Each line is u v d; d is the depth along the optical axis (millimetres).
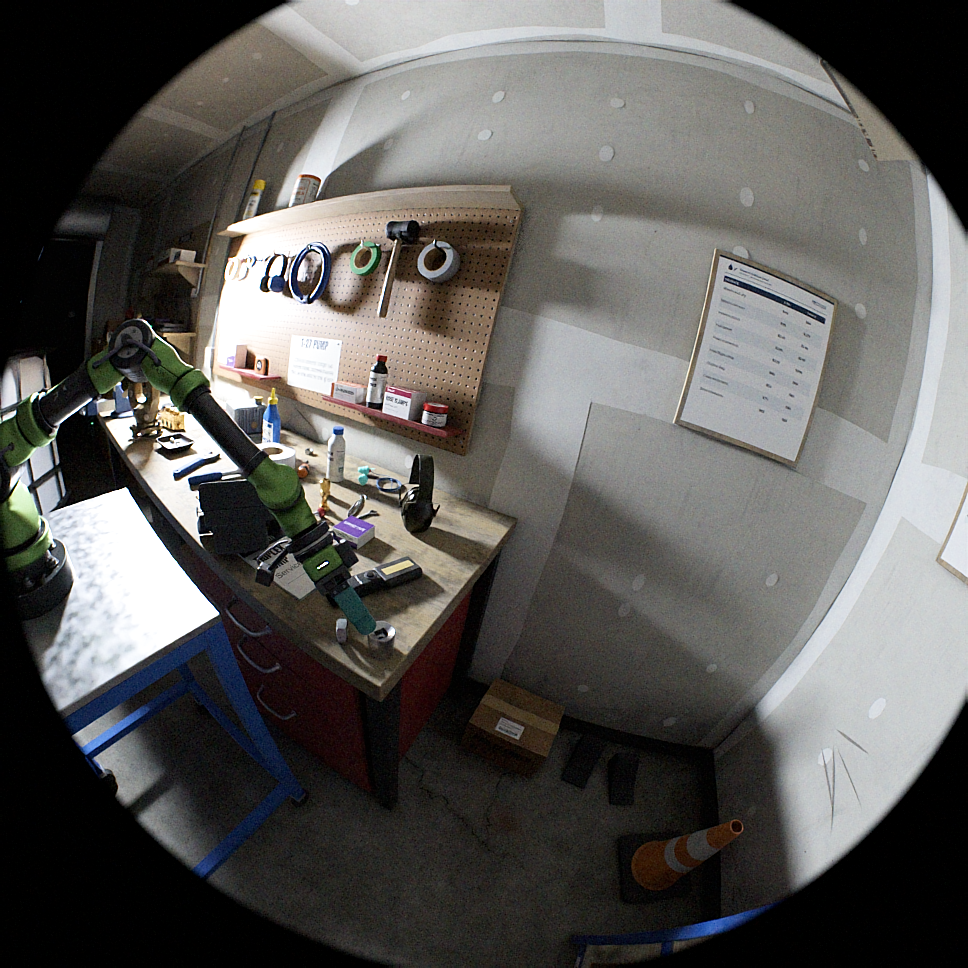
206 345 1401
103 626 227
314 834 540
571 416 907
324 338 1079
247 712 424
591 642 1048
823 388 663
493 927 382
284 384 1192
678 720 1017
